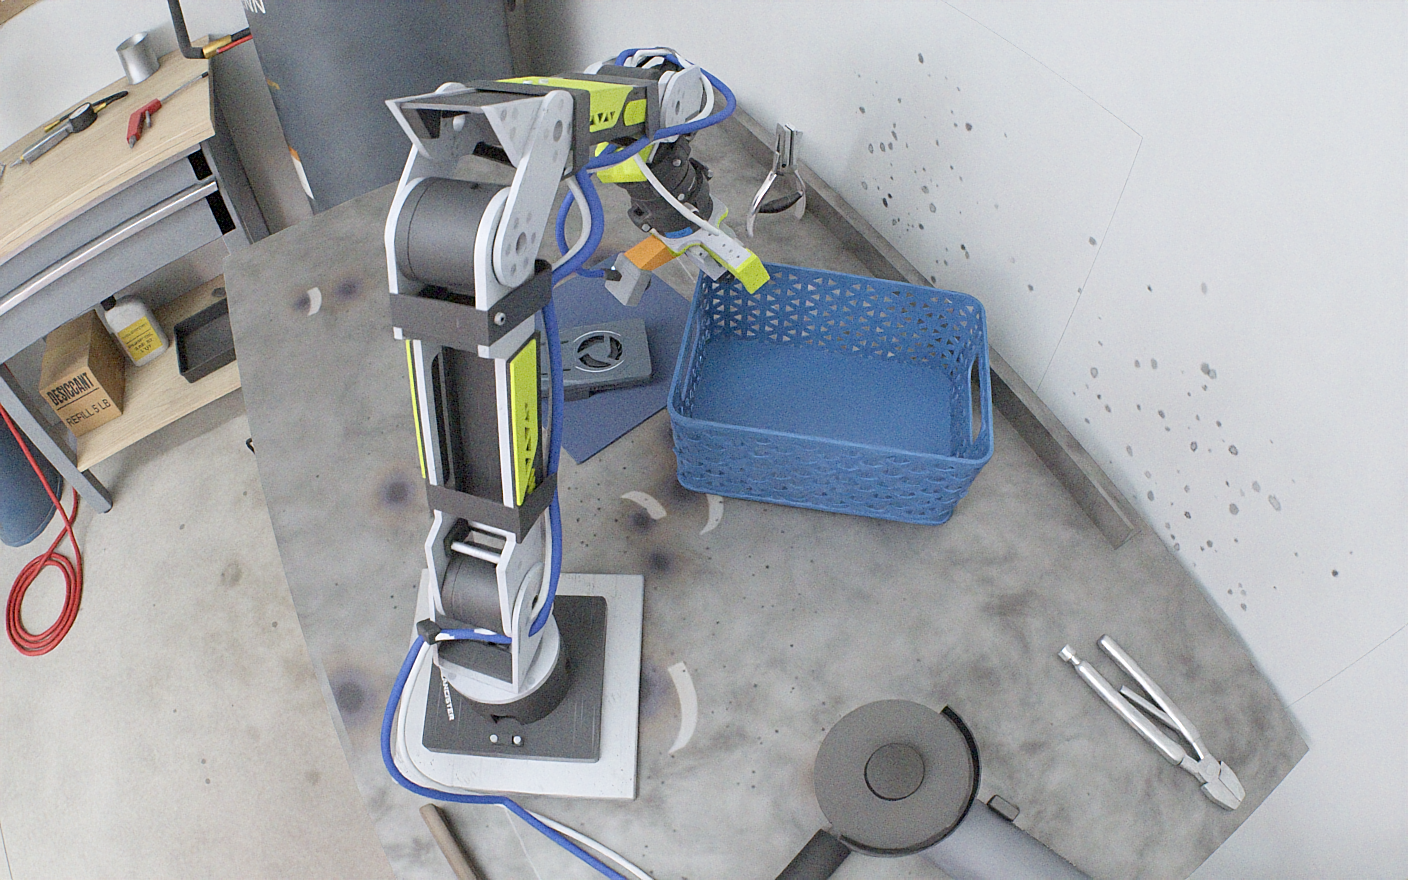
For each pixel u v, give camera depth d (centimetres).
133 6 129.0
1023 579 73.5
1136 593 72.4
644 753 65.0
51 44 121.3
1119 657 67.7
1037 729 65.5
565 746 62.7
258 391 85.8
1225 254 56.7
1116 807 61.1
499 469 52.8
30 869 124.9
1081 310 76.2
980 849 54.5
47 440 152.1
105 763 143.1
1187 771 62.3
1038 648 69.7
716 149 108.6
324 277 95.8
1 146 129.8
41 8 112.6
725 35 112.3
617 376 82.4
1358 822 58.6
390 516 77.0
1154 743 63.2
